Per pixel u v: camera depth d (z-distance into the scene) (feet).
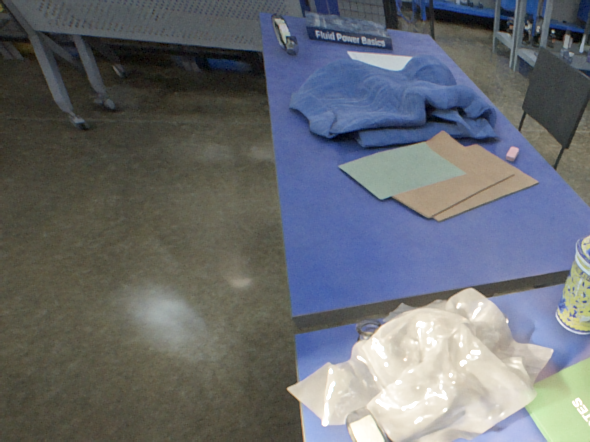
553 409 1.281
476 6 16.024
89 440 3.073
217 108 7.047
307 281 1.485
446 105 2.390
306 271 1.520
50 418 3.121
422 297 1.581
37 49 5.329
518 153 2.686
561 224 2.162
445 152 2.408
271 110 2.362
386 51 3.627
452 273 1.691
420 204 1.961
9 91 6.071
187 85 7.410
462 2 15.572
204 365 3.686
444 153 2.397
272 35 3.278
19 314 3.651
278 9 5.877
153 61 7.806
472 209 2.075
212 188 5.480
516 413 1.285
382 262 1.645
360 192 1.964
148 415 3.286
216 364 3.718
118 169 5.342
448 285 1.634
